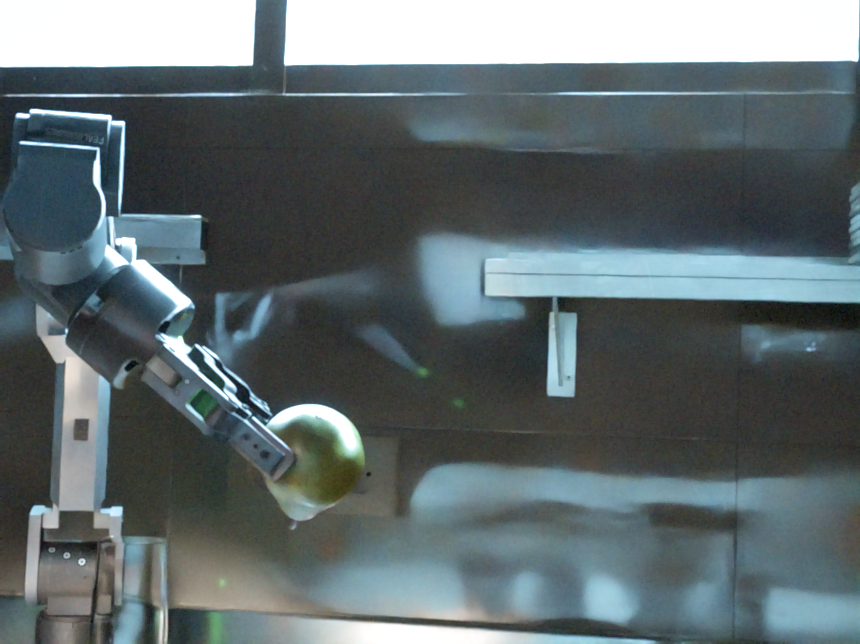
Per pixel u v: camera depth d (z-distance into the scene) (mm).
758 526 1252
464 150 1325
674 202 1286
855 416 1244
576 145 1306
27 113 1408
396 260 1329
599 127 1303
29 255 744
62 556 1131
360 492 1314
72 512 1369
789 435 1253
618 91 1323
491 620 1289
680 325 1277
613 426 1281
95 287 798
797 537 1245
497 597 1289
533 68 1340
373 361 1326
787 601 1243
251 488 1320
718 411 1265
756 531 1252
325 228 1344
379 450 1300
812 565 1241
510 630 1267
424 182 1329
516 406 1298
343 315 1334
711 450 1264
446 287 1318
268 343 1346
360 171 1341
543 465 1290
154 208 1376
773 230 1268
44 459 1378
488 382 1305
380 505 1297
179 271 1367
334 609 1316
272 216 1354
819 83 1290
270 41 1388
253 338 1349
